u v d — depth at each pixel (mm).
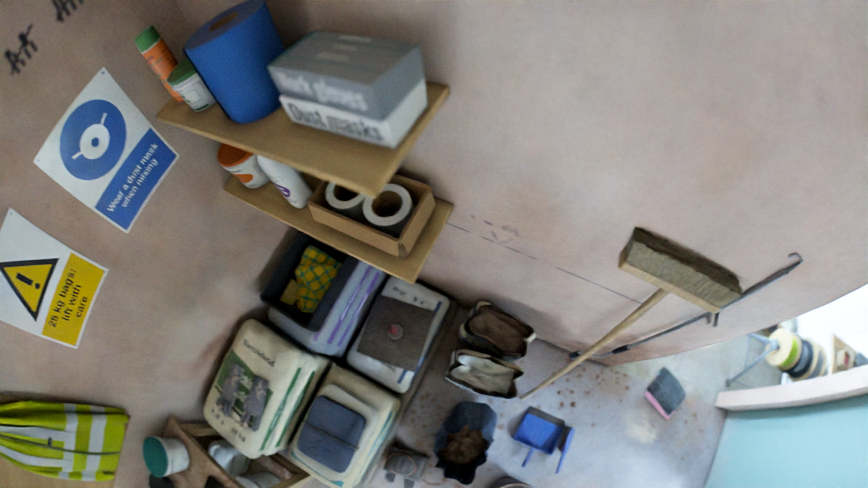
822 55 112
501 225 838
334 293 1314
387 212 833
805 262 337
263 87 453
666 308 778
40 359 339
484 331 1524
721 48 216
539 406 1598
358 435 1155
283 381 1116
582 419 1541
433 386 1687
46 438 270
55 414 338
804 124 195
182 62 484
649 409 1509
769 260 406
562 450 1429
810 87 155
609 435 1479
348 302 1409
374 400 1308
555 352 1721
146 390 791
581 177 543
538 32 341
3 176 185
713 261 516
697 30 219
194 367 1045
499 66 420
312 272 1356
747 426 1131
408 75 378
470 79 467
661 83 308
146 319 769
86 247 499
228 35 338
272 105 493
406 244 717
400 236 695
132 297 698
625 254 609
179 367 958
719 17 187
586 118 427
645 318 898
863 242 192
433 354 1744
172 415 937
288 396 1160
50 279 384
